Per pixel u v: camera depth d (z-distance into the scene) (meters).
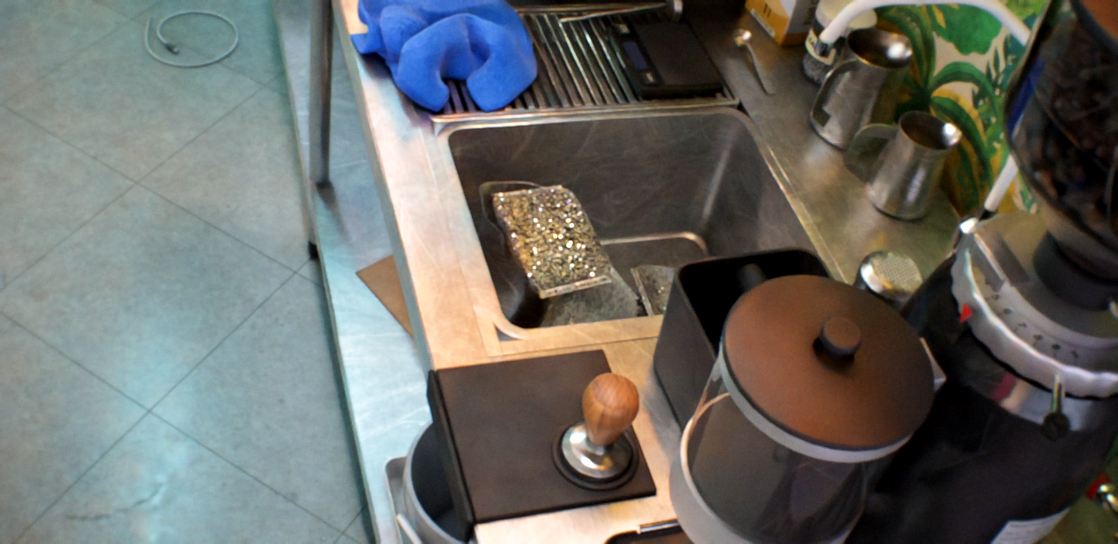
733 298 1.004
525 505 0.892
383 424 1.731
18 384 1.894
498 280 1.231
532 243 1.161
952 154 1.261
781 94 1.327
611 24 1.415
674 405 0.975
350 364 1.798
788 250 0.981
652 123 1.268
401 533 1.600
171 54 2.553
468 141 1.215
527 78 1.254
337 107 2.215
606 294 1.209
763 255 0.974
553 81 1.278
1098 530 0.962
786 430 0.596
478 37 1.241
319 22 1.815
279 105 2.485
